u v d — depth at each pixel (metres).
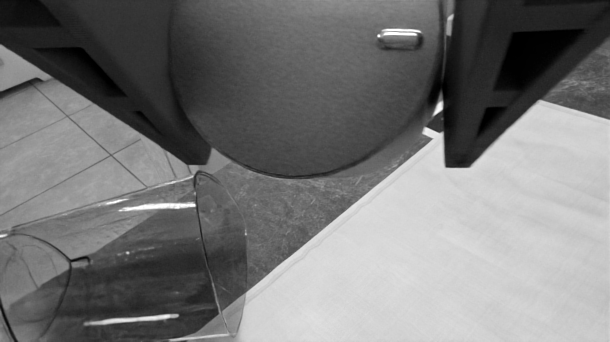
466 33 0.059
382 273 0.385
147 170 1.864
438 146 0.491
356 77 0.065
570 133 0.476
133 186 1.803
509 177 0.444
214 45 0.071
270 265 0.409
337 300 0.373
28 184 1.909
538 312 0.343
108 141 2.056
